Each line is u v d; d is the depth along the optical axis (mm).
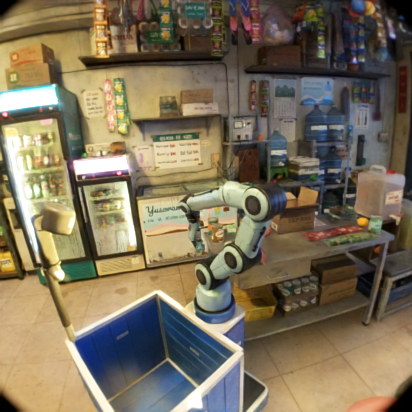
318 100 3095
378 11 1757
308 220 1588
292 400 1215
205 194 932
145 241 2505
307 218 1581
